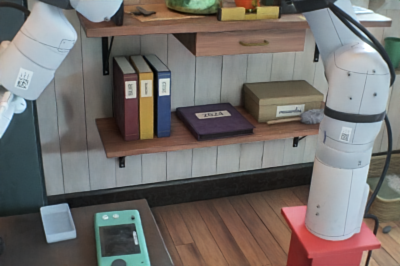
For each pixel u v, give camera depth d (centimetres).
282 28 169.7
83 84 191.7
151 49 194.1
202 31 161.3
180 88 205.1
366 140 78.7
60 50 66.2
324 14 75.9
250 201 230.9
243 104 217.6
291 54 214.5
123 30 153.1
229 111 203.4
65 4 63.7
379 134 250.0
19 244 82.8
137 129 181.2
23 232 85.9
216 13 174.9
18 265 78.1
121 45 189.7
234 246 200.8
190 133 190.0
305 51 216.0
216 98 212.2
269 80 216.5
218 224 213.9
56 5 63.5
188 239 203.7
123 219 87.9
